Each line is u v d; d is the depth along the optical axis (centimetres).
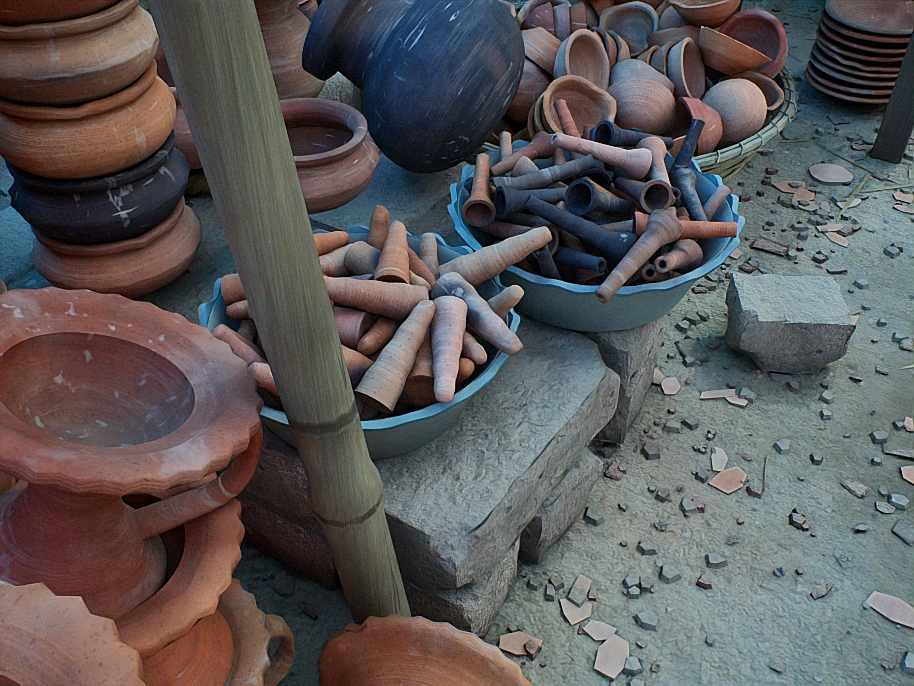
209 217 87.3
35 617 31.1
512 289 62.2
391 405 57.6
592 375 70.9
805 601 72.6
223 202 36.5
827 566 75.2
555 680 67.2
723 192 76.0
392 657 53.5
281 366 42.5
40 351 44.1
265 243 37.5
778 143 130.8
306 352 41.9
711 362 94.4
